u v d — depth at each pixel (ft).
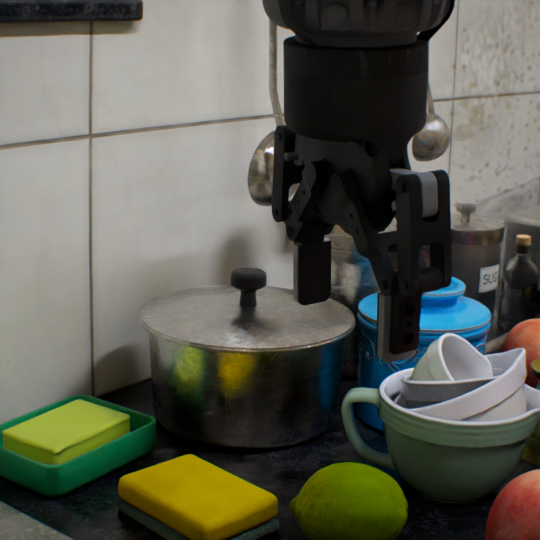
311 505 1.990
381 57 1.622
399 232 1.644
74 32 2.521
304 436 2.554
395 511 1.984
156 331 2.508
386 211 1.749
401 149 1.692
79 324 2.723
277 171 1.987
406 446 2.219
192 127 2.937
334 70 1.633
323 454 2.521
